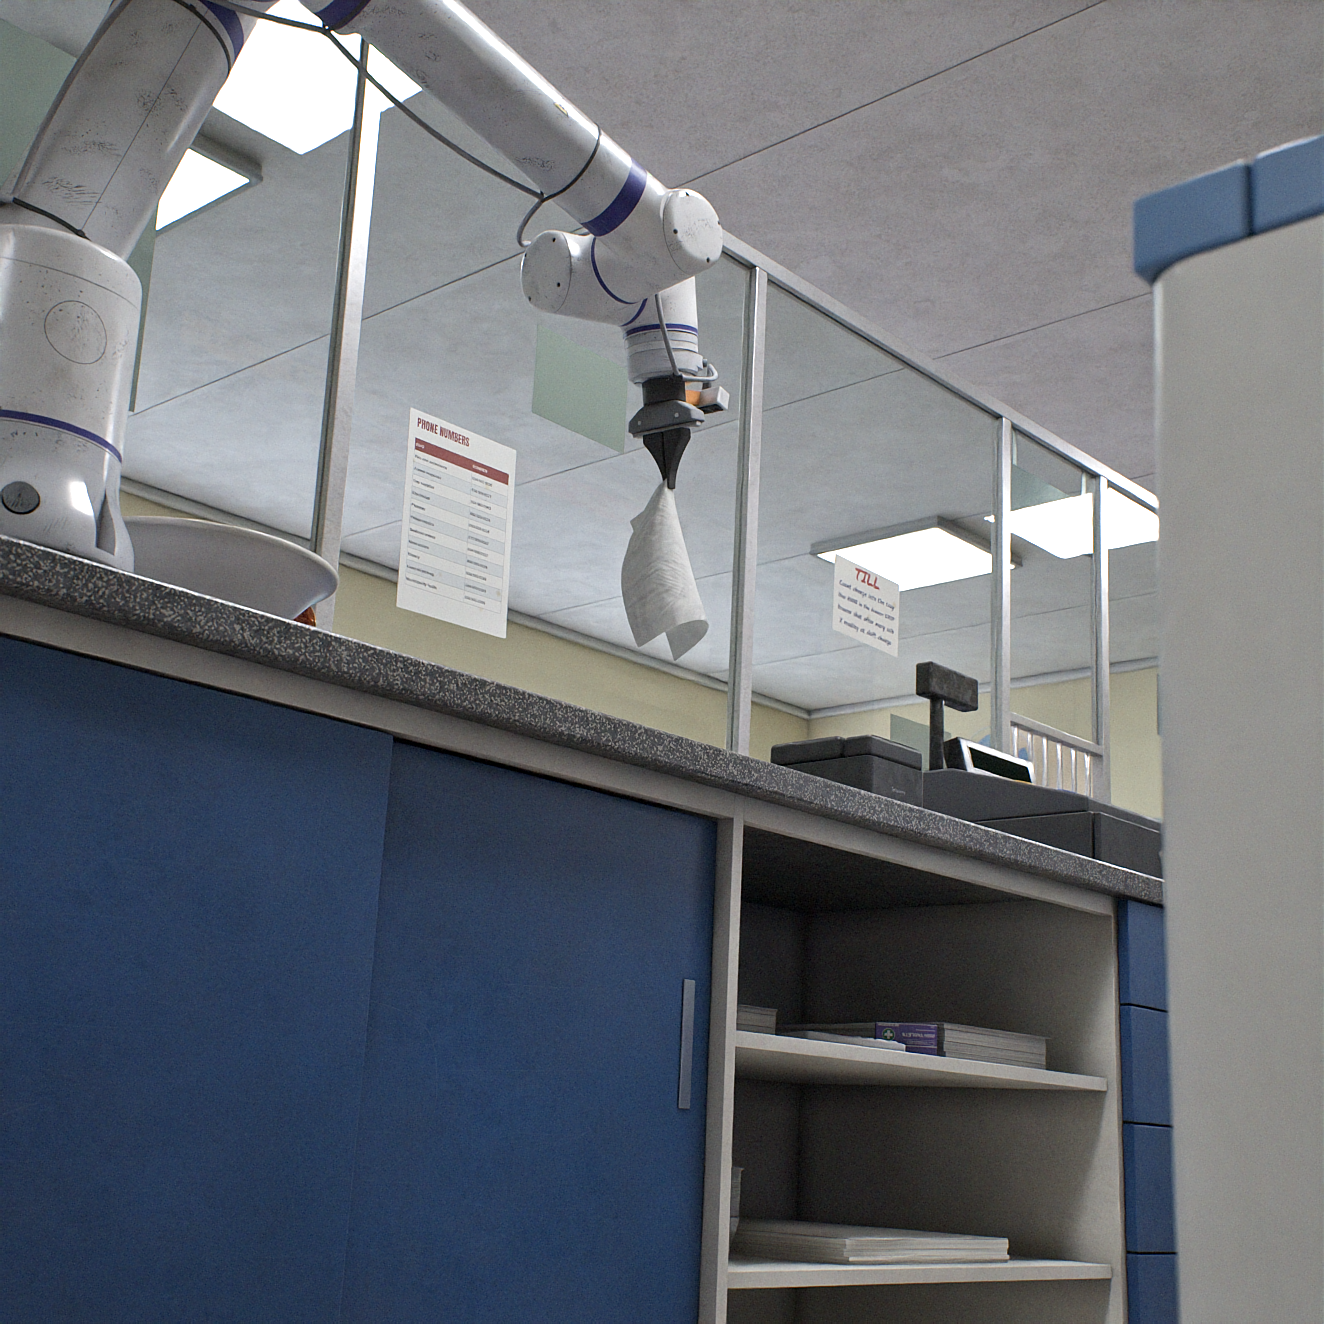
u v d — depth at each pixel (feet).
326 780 5.436
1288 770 1.925
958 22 12.397
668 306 7.637
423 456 8.494
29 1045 4.624
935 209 14.786
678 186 14.591
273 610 5.735
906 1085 9.480
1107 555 13.537
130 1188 4.782
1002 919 9.382
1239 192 2.123
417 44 6.355
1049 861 8.400
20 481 4.745
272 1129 5.132
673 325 7.637
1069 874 8.523
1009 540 12.472
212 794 5.128
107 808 4.875
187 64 6.087
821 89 13.216
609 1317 6.117
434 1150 5.644
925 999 9.591
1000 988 9.302
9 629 4.723
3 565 4.632
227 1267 4.969
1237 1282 1.845
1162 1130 8.903
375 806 5.564
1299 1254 1.811
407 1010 5.636
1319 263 2.033
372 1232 5.427
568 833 6.277
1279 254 2.069
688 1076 6.565
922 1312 9.205
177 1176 4.889
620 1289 6.174
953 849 7.899
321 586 5.867
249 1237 5.032
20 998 4.622
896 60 12.839
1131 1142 8.689
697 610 7.436
